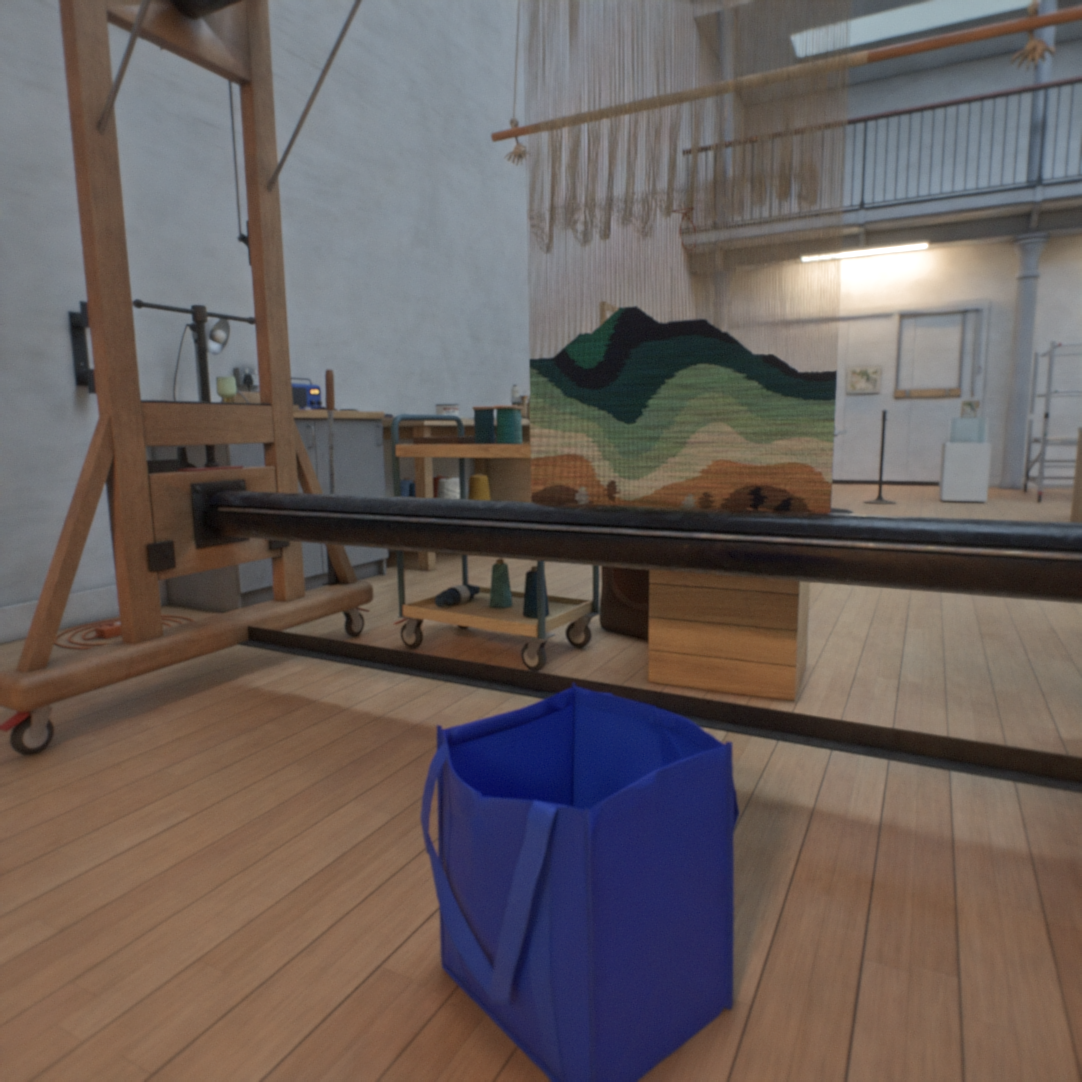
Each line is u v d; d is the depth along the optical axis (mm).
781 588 2097
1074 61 10446
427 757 1798
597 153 1621
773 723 1582
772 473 1549
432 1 4934
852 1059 918
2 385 2792
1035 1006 996
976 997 1014
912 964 1080
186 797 1612
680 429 1628
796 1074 898
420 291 5015
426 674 1976
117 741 1913
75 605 3072
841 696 2163
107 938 1159
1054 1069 896
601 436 1718
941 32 10442
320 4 4068
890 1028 965
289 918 1205
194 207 3465
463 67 5293
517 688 1859
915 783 1630
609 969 839
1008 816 1484
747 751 1806
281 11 3836
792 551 1415
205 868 1347
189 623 2247
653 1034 902
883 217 8769
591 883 793
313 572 3582
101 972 1085
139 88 3190
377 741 1895
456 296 5392
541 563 2308
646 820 871
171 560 2109
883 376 9585
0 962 1107
